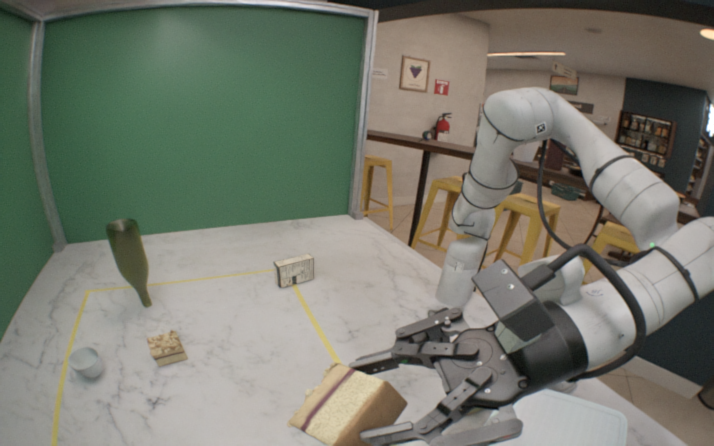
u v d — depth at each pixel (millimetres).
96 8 636
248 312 780
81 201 969
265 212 1341
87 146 898
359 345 698
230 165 1186
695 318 981
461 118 3618
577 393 527
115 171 991
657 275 182
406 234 2991
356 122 1306
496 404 177
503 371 196
